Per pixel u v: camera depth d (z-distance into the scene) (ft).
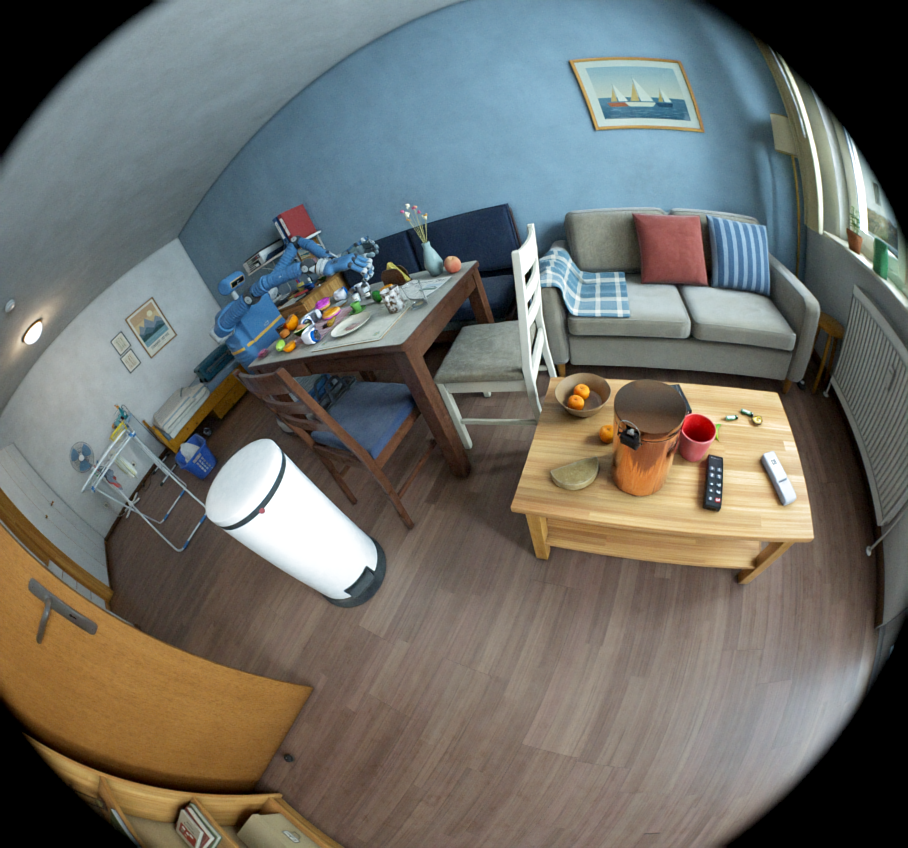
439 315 3.926
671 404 1.813
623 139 3.466
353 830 1.413
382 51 3.310
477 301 4.952
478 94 3.851
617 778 1.323
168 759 1.112
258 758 2.119
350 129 5.243
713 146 2.447
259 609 4.309
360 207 7.039
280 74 3.151
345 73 3.910
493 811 1.471
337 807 1.712
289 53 2.477
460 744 2.228
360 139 5.429
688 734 1.311
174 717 1.460
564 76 2.889
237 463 3.156
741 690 1.290
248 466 3.009
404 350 3.328
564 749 1.839
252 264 8.981
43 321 4.214
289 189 7.132
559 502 2.539
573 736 1.917
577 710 2.121
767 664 1.273
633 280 4.645
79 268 4.417
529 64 2.922
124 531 8.438
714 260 3.385
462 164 5.312
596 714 2.003
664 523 2.000
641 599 2.680
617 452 2.177
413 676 2.992
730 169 2.567
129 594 5.657
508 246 6.082
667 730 1.487
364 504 5.227
